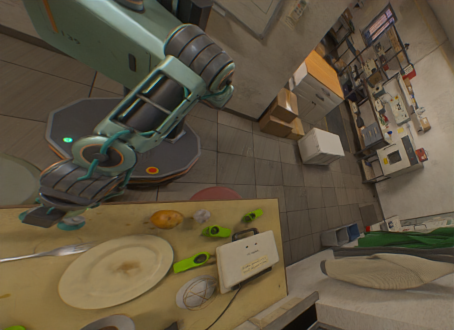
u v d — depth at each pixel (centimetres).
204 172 133.3
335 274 83.5
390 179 378.3
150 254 54.3
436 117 326.5
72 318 41.4
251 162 169.0
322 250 196.9
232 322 64.9
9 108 78.8
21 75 84.2
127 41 43.1
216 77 32.4
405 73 352.7
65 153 73.6
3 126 76.3
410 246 96.7
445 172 308.1
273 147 198.5
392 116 388.9
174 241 59.9
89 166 26.9
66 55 97.2
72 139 76.2
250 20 100.2
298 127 225.0
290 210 187.1
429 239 93.1
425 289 61.5
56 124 74.2
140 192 102.6
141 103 29.1
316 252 192.6
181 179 120.4
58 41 44.4
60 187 26.6
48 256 41.6
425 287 62.9
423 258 63.1
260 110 174.6
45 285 40.2
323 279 97.6
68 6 38.0
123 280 48.7
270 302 77.9
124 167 29.0
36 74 87.7
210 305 61.7
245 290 71.8
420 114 332.5
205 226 68.4
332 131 332.6
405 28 386.9
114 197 94.2
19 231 40.0
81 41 43.9
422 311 49.8
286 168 203.5
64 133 75.0
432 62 340.6
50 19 40.3
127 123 28.6
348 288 77.5
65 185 26.7
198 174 129.6
